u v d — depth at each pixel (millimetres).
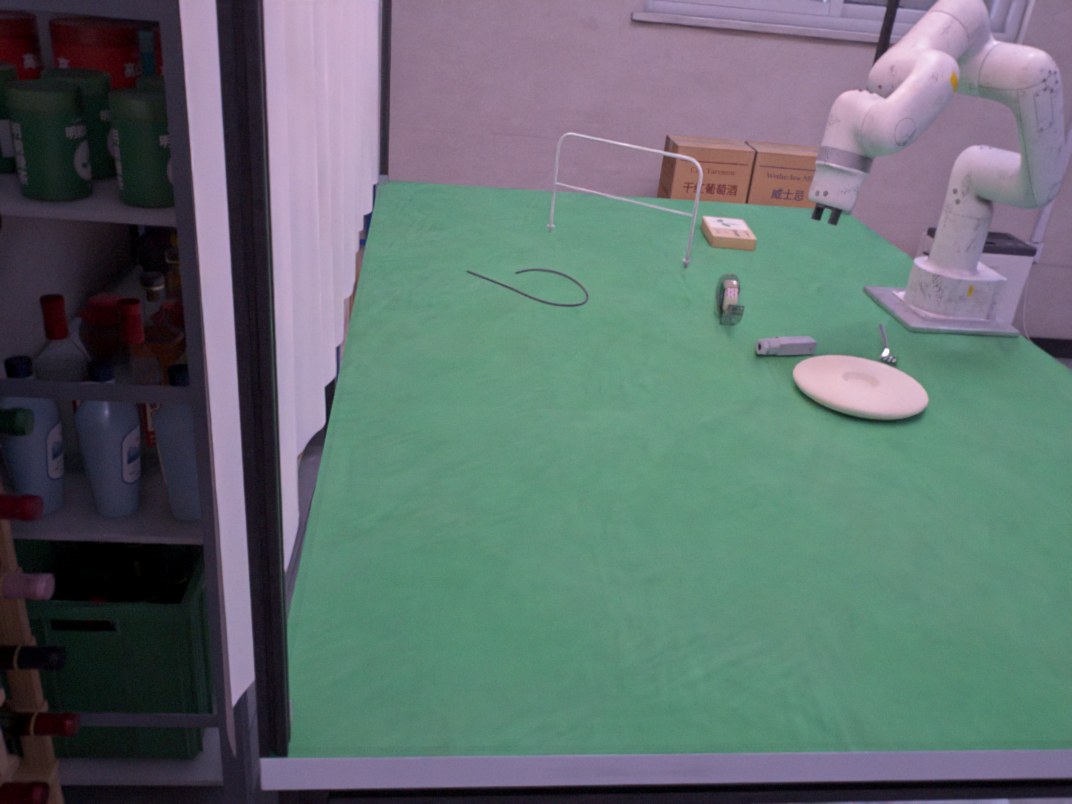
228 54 458
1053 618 905
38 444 1280
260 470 570
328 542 907
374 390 1206
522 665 781
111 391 1166
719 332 1500
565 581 887
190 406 1287
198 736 1552
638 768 714
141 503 1382
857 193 1346
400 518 955
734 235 1921
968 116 3531
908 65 1303
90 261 2088
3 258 1678
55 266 1903
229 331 593
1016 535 1034
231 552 657
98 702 1491
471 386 1242
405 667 766
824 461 1146
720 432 1190
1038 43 3427
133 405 1308
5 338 1701
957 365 1467
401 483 1014
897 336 1558
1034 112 1356
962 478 1140
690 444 1154
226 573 654
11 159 1210
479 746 699
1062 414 1337
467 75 3339
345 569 873
